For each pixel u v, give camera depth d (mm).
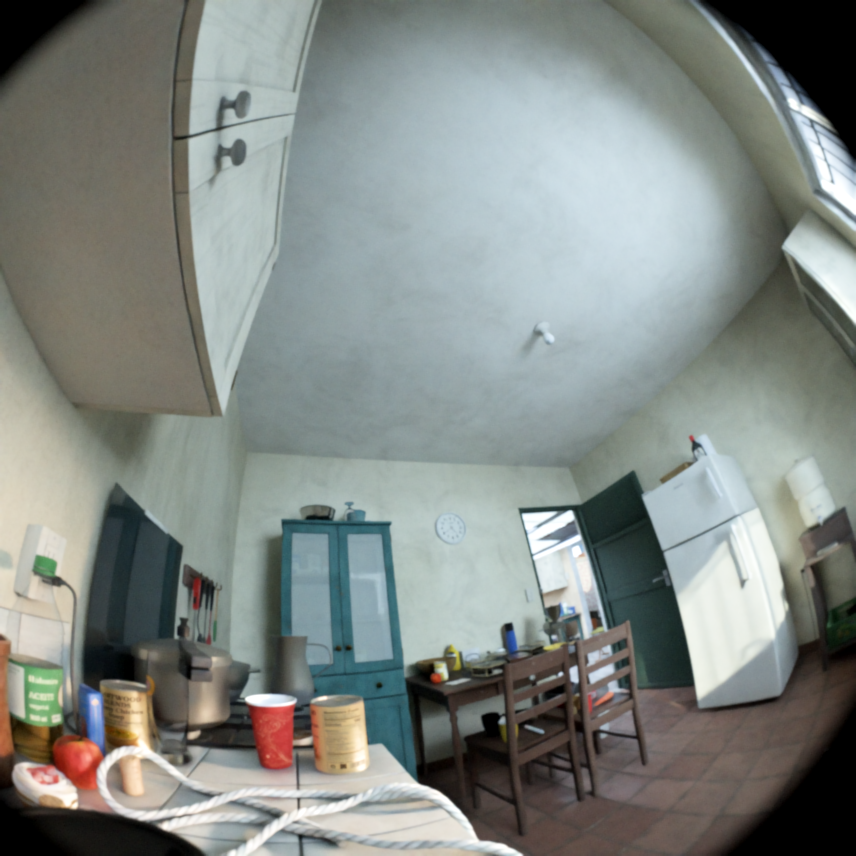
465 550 2522
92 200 187
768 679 675
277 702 393
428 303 1523
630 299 1515
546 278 1419
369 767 315
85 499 465
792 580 988
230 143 268
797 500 1075
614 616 2395
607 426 2736
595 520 2858
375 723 1349
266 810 181
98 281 263
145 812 110
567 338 1775
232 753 325
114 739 214
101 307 292
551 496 3112
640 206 1036
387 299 1483
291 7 209
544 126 803
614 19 338
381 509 2535
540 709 1039
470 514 2731
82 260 234
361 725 350
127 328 329
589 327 1702
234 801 190
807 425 1035
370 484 2635
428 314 1581
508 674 1082
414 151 912
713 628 1149
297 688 685
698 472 1472
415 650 1970
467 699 1311
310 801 216
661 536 1677
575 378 2103
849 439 703
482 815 869
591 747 923
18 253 185
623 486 2562
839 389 773
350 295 1441
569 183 998
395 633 1676
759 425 1418
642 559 2233
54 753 105
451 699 1293
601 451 2986
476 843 119
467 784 1219
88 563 454
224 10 97
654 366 2034
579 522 3083
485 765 1429
